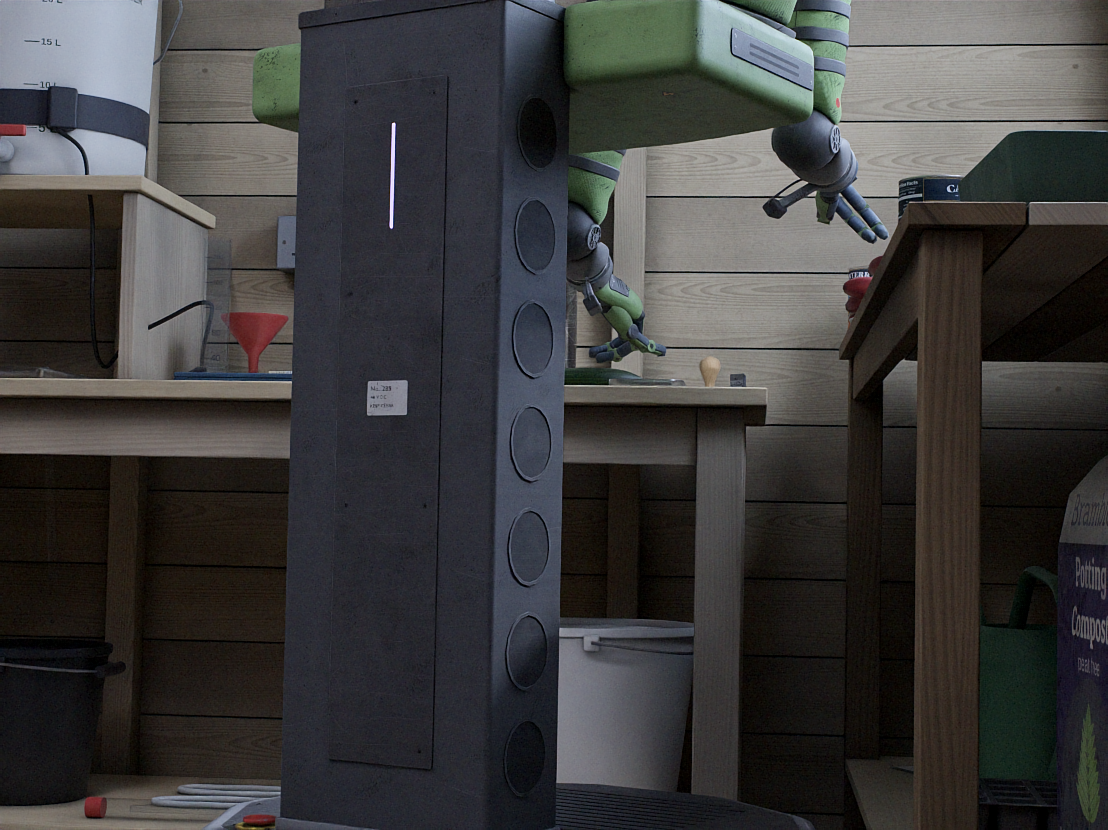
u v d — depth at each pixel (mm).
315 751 1850
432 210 1810
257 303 3215
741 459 2543
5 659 2751
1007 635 2519
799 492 3105
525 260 1808
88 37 2852
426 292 1809
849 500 2965
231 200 3229
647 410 2569
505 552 1774
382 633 1814
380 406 1829
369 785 1815
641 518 3129
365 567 1829
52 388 2614
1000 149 1825
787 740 3086
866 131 3125
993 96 3107
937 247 1664
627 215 3110
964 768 1638
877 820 2340
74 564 3223
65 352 3244
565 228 1868
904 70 3124
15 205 2947
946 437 1654
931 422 1656
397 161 1835
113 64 2882
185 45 3252
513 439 1787
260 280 3216
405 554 1805
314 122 1894
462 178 1797
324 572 1857
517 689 1788
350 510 1842
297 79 2031
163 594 3204
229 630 3189
